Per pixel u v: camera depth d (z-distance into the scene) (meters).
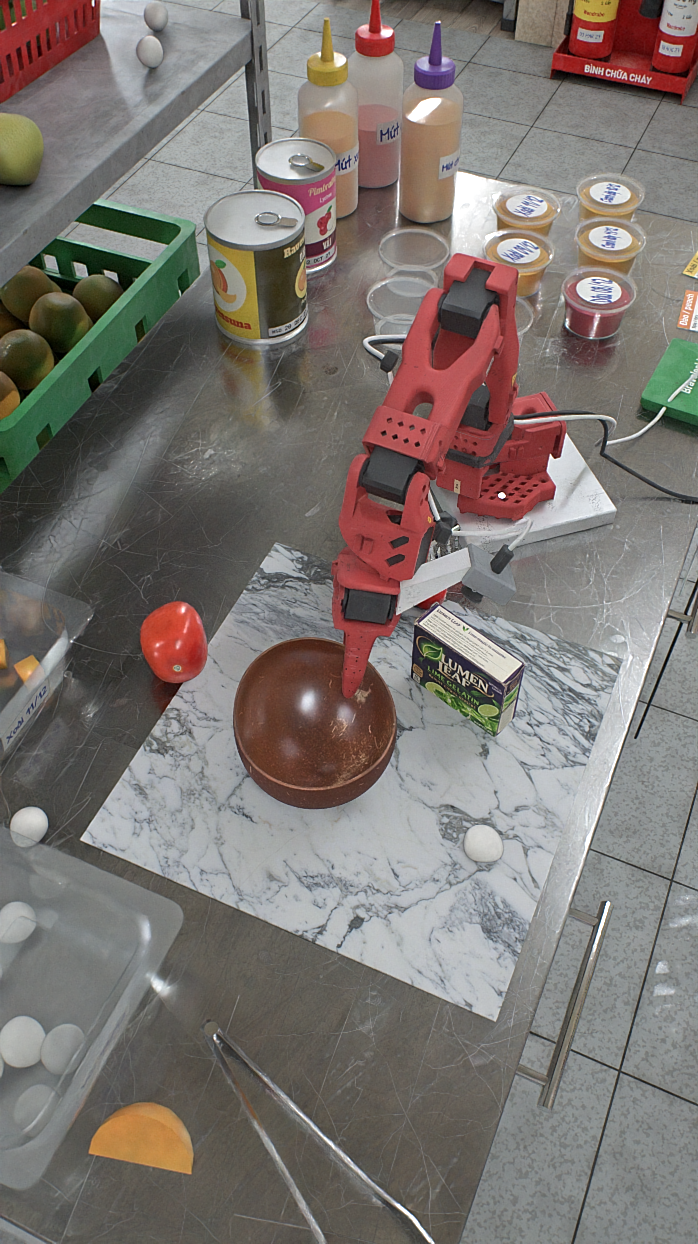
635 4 3.117
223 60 1.139
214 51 1.141
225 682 0.846
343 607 0.736
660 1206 1.328
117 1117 0.627
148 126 1.050
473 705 0.804
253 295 1.068
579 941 1.539
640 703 1.795
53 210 0.956
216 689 0.842
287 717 0.807
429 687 0.834
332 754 0.797
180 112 1.095
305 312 1.128
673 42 3.012
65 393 1.217
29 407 1.160
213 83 1.136
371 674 0.780
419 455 0.702
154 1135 0.627
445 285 0.753
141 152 1.054
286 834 0.764
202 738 0.814
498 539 0.922
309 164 1.124
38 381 1.312
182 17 1.193
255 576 0.915
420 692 0.841
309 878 0.743
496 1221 1.318
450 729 0.820
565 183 2.820
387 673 0.852
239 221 1.053
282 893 0.736
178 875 0.745
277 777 0.773
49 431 1.217
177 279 1.462
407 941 0.715
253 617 0.887
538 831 0.766
